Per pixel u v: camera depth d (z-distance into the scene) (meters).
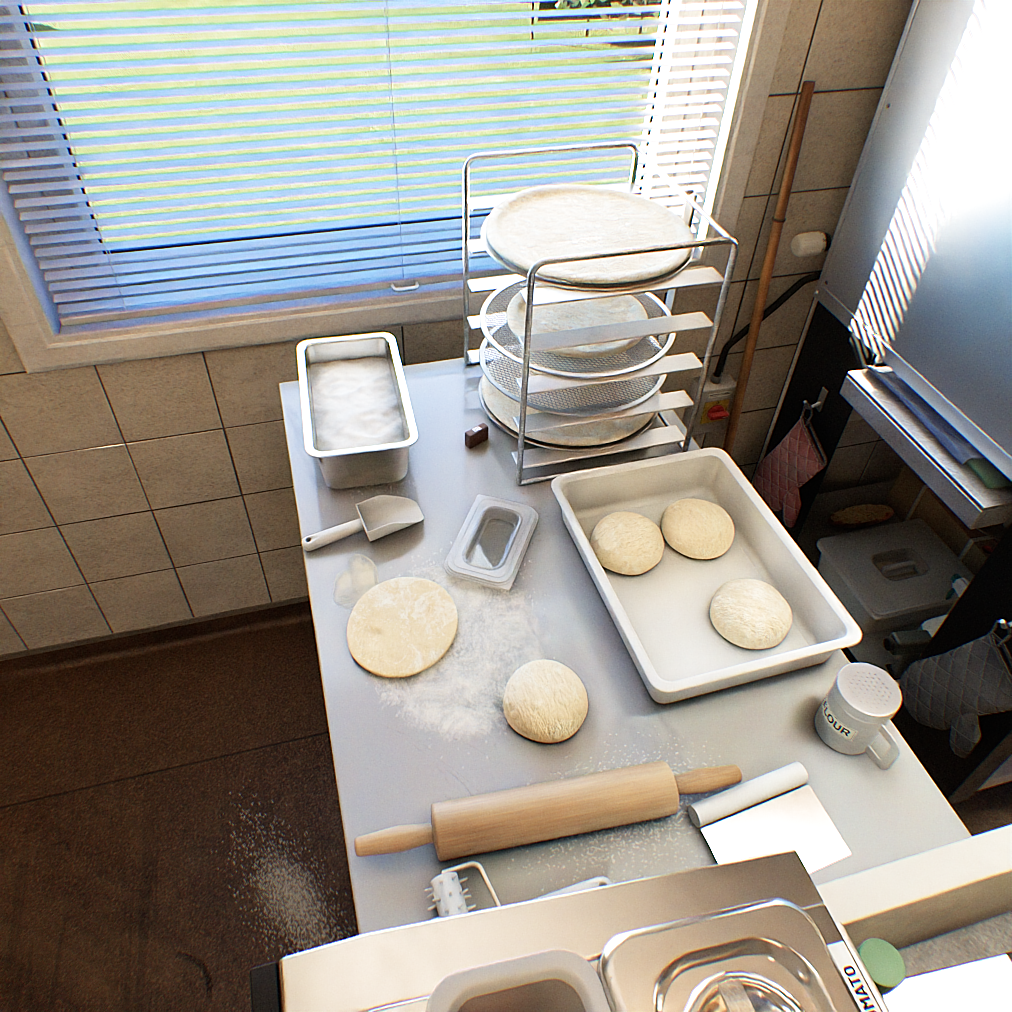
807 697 1.050
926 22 1.395
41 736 1.934
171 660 2.097
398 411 1.364
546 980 0.471
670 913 0.519
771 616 1.082
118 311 1.472
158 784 1.855
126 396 1.600
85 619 1.991
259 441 1.764
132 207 1.361
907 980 0.784
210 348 1.562
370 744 0.986
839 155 1.669
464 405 1.475
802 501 2.015
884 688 0.951
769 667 1.033
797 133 1.573
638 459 1.366
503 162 1.485
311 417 1.299
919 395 1.610
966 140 1.358
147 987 1.561
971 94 1.333
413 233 1.625
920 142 1.453
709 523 1.200
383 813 0.924
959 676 1.548
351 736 0.993
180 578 1.983
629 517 1.206
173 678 2.058
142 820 1.795
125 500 1.775
